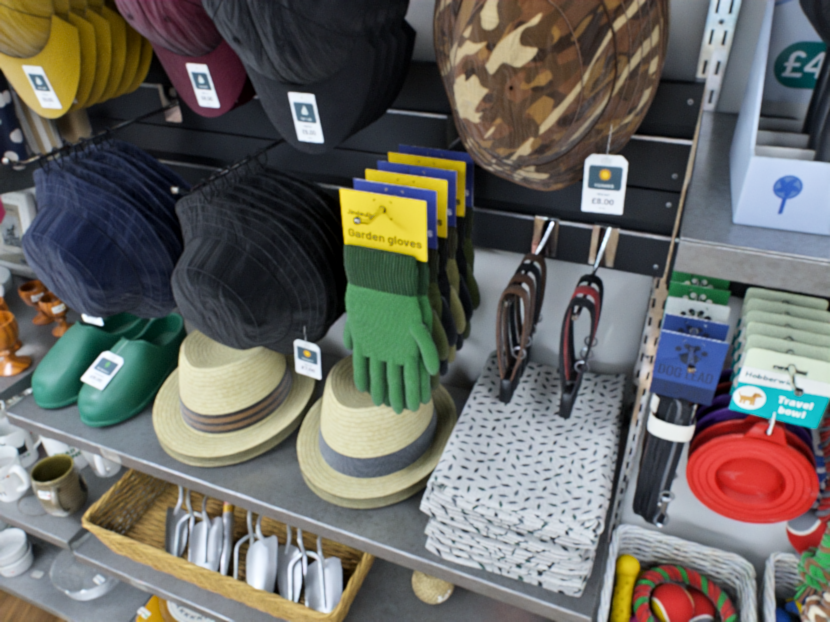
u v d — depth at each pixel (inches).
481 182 35.48
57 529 52.43
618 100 23.56
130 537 52.97
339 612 44.18
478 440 33.37
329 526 35.40
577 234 34.87
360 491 36.14
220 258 30.73
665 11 22.83
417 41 34.12
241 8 22.94
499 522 30.95
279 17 22.77
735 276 19.50
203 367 38.84
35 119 38.66
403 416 36.10
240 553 51.60
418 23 33.60
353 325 30.98
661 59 23.92
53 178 34.32
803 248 18.80
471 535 31.91
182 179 38.35
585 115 22.77
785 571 40.22
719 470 30.23
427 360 30.06
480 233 37.17
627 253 34.32
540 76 21.16
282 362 42.37
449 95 27.30
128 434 41.66
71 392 43.64
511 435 34.22
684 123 29.93
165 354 45.34
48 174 33.91
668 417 29.20
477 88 22.40
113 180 35.59
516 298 34.82
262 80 27.12
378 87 27.25
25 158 38.23
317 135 27.81
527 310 31.10
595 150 25.70
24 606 75.57
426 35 33.77
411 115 35.04
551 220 34.89
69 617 60.94
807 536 32.36
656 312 36.25
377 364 31.60
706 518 43.24
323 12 22.91
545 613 31.86
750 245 19.02
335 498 36.77
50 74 31.88
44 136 39.30
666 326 28.61
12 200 53.28
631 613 40.23
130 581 50.50
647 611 39.03
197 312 32.32
